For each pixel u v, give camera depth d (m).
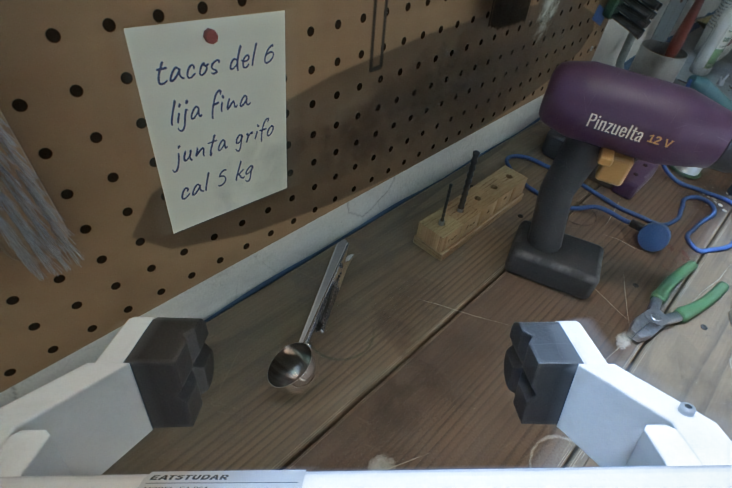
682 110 0.353
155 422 0.093
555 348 0.095
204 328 0.101
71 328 0.302
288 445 0.363
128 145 0.260
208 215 0.332
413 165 0.511
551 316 0.485
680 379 0.453
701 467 0.061
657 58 0.730
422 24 0.387
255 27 0.275
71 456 0.079
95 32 0.218
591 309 0.499
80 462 0.081
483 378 0.425
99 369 0.082
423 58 0.414
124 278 0.310
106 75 0.231
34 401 0.074
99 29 0.218
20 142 0.221
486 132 0.657
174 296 0.354
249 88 0.297
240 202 0.348
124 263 0.303
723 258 0.587
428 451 0.373
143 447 0.348
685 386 0.448
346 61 0.347
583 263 0.492
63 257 0.270
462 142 0.619
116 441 0.086
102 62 0.227
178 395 0.090
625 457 0.087
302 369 0.404
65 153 0.238
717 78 0.996
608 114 0.366
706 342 0.489
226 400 0.381
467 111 0.531
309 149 0.372
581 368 0.090
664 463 0.070
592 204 0.628
